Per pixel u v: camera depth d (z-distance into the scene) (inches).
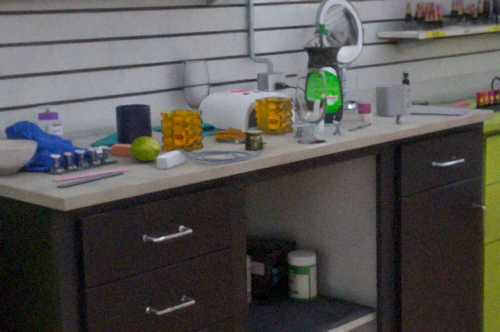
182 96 106.10
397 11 133.18
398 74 135.05
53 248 69.83
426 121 101.88
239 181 82.30
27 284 73.15
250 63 113.32
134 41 100.41
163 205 75.25
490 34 151.36
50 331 71.77
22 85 91.33
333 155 91.24
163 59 103.54
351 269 103.42
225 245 80.81
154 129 99.73
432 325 105.66
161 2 102.48
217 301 80.85
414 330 103.19
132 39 100.83
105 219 71.26
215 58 109.80
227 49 110.33
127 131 85.85
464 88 147.80
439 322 106.63
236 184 82.08
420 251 102.42
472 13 139.82
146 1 101.00
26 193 71.20
